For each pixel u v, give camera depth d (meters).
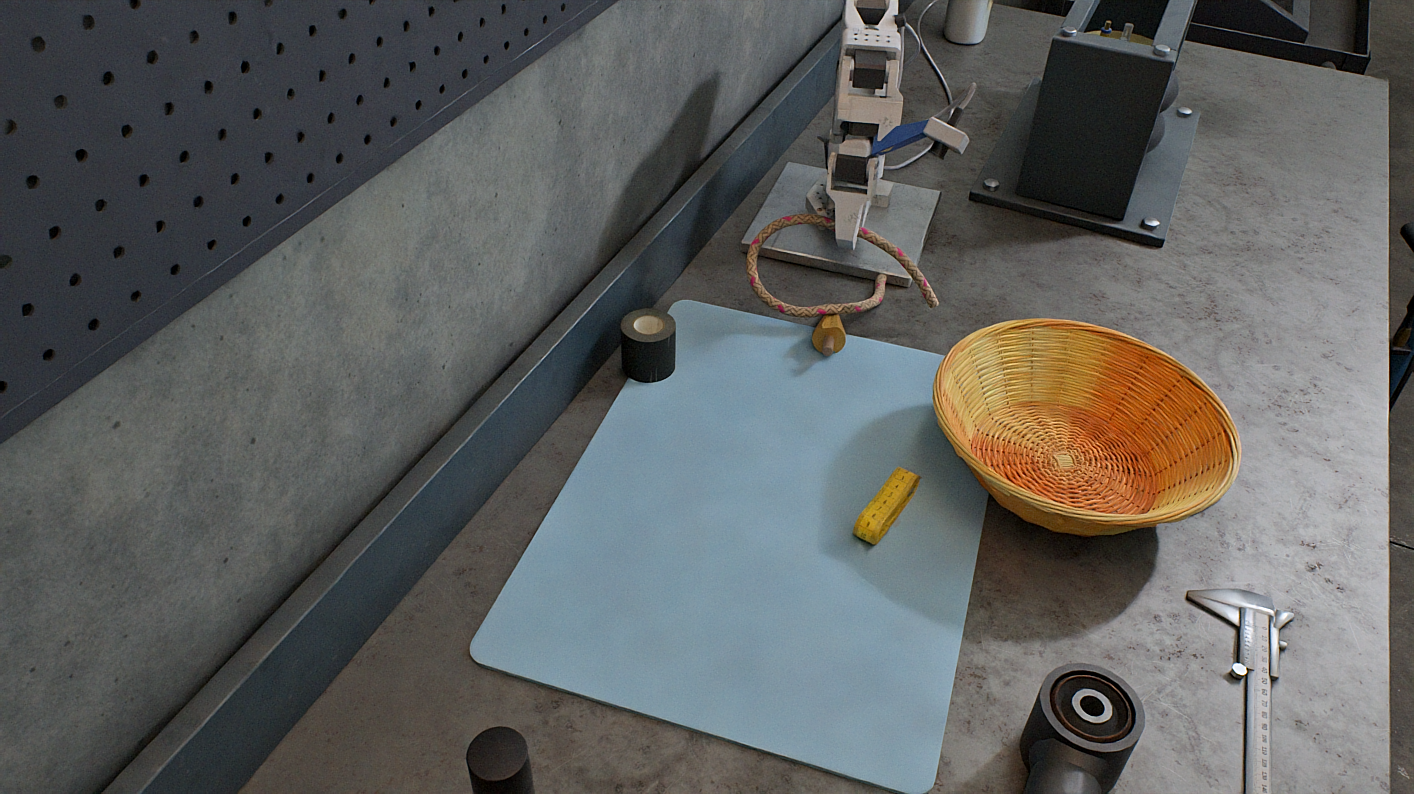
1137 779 0.738
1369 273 1.199
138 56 0.492
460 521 0.875
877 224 1.215
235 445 0.656
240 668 0.687
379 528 0.776
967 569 0.864
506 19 0.745
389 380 0.782
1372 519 0.924
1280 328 1.119
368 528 0.776
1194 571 0.875
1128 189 1.214
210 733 0.666
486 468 0.888
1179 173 1.325
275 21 0.559
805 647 0.804
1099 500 0.920
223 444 0.647
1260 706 0.779
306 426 0.712
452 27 0.693
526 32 0.801
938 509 0.911
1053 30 1.661
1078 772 0.683
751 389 1.017
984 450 0.959
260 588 0.719
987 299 1.141
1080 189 1.237
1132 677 0.798
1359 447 0.990
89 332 0.513
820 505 0.910
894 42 1.012
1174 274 1.186
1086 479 0.933
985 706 0.776
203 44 0.523
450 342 0.841
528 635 0.804
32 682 0.570
